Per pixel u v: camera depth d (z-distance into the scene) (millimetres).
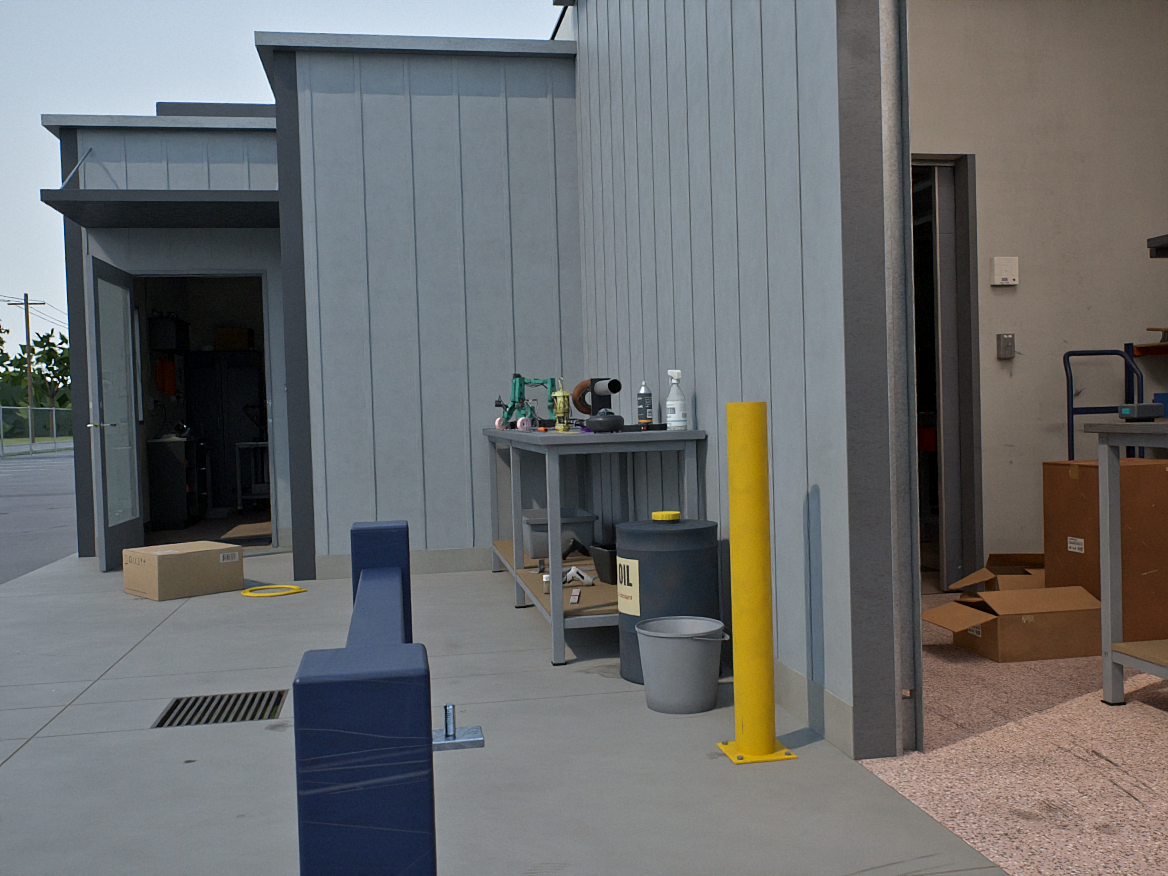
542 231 6902
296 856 2448
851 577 2972
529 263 6892
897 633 2999
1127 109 5473
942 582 5530
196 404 12040
